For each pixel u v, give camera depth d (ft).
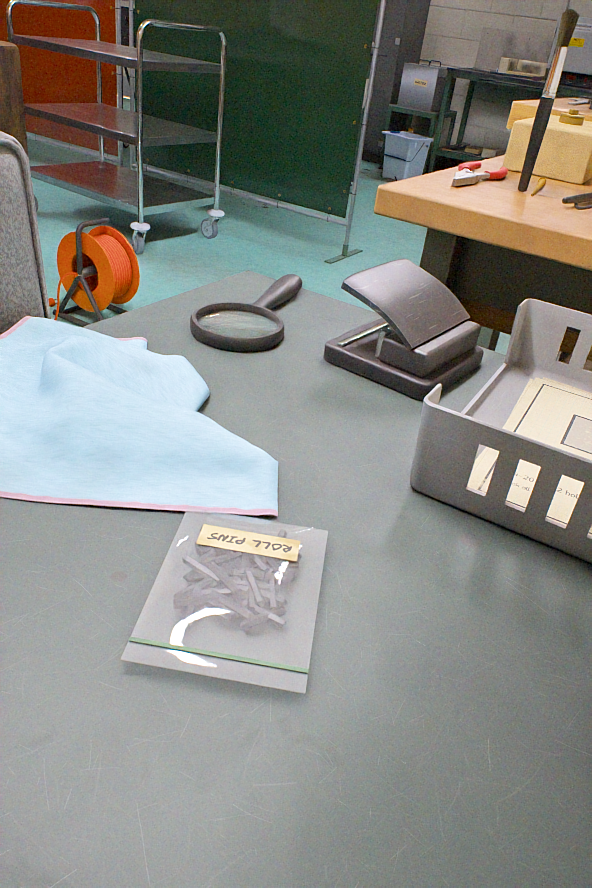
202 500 1.307
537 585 1.228
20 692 0.918
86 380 1.453
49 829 0.774
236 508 1.301
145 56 9.518
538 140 2.625
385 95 18.681
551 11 17.135
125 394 1.457
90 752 0.858
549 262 2.533
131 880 0.739
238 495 1.331
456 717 0.967
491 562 1.267
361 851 0.794
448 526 1.345
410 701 0.981
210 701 0.942
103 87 12.736
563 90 16.021
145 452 1.359
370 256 11.625
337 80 10.328
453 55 18.730
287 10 10.318
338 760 0.889
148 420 1.410
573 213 2.496
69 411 1.395
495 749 0.931
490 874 0.790
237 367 1.833
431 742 0.928
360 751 0.904
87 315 8.105
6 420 1.437
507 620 1.144
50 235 10.519
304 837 0.800
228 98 11.432
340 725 0.934
